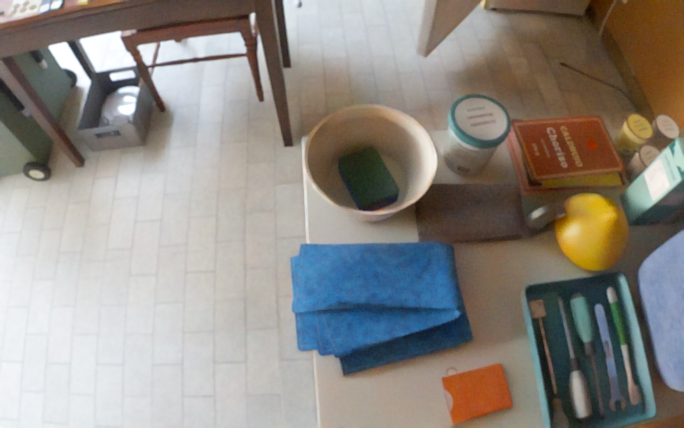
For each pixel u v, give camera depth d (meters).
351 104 1.727
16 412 1.228
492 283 0.662
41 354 1.314
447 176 0.738
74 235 1.496
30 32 0.996
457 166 0.719
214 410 1.265
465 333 0.618
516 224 0.666
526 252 0.682
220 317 1.384
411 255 0.646
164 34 1.349
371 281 0.630
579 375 0.576
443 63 1.827
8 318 1.361
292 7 1.975
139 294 1.410
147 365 1.315
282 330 1.369
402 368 0.611
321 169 0.704
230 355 1.335
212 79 1.787
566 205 0.677
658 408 0.573
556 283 0.634
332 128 0.694
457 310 0.599
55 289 1.411
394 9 1.972
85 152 1.645
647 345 0.615
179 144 1.652
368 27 1.915
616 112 1.744
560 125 0.725
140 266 1.451
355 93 1.751
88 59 1.622
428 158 0.664
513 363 0.612
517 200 0.677
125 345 1.339
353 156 0.710
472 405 0.580
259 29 1.126
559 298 0.633
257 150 1.638
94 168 1.613
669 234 0.695
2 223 1.515
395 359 0.611
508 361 0.613
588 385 0.591
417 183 0.685
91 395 1.268
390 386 0.601
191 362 1.323
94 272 1.439
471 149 0.660
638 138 0.704
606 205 0.623
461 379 0.596
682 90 1.454
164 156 1.631
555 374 0.600
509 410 0.584
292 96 1.744
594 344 0.597
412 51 1.854
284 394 1.289
